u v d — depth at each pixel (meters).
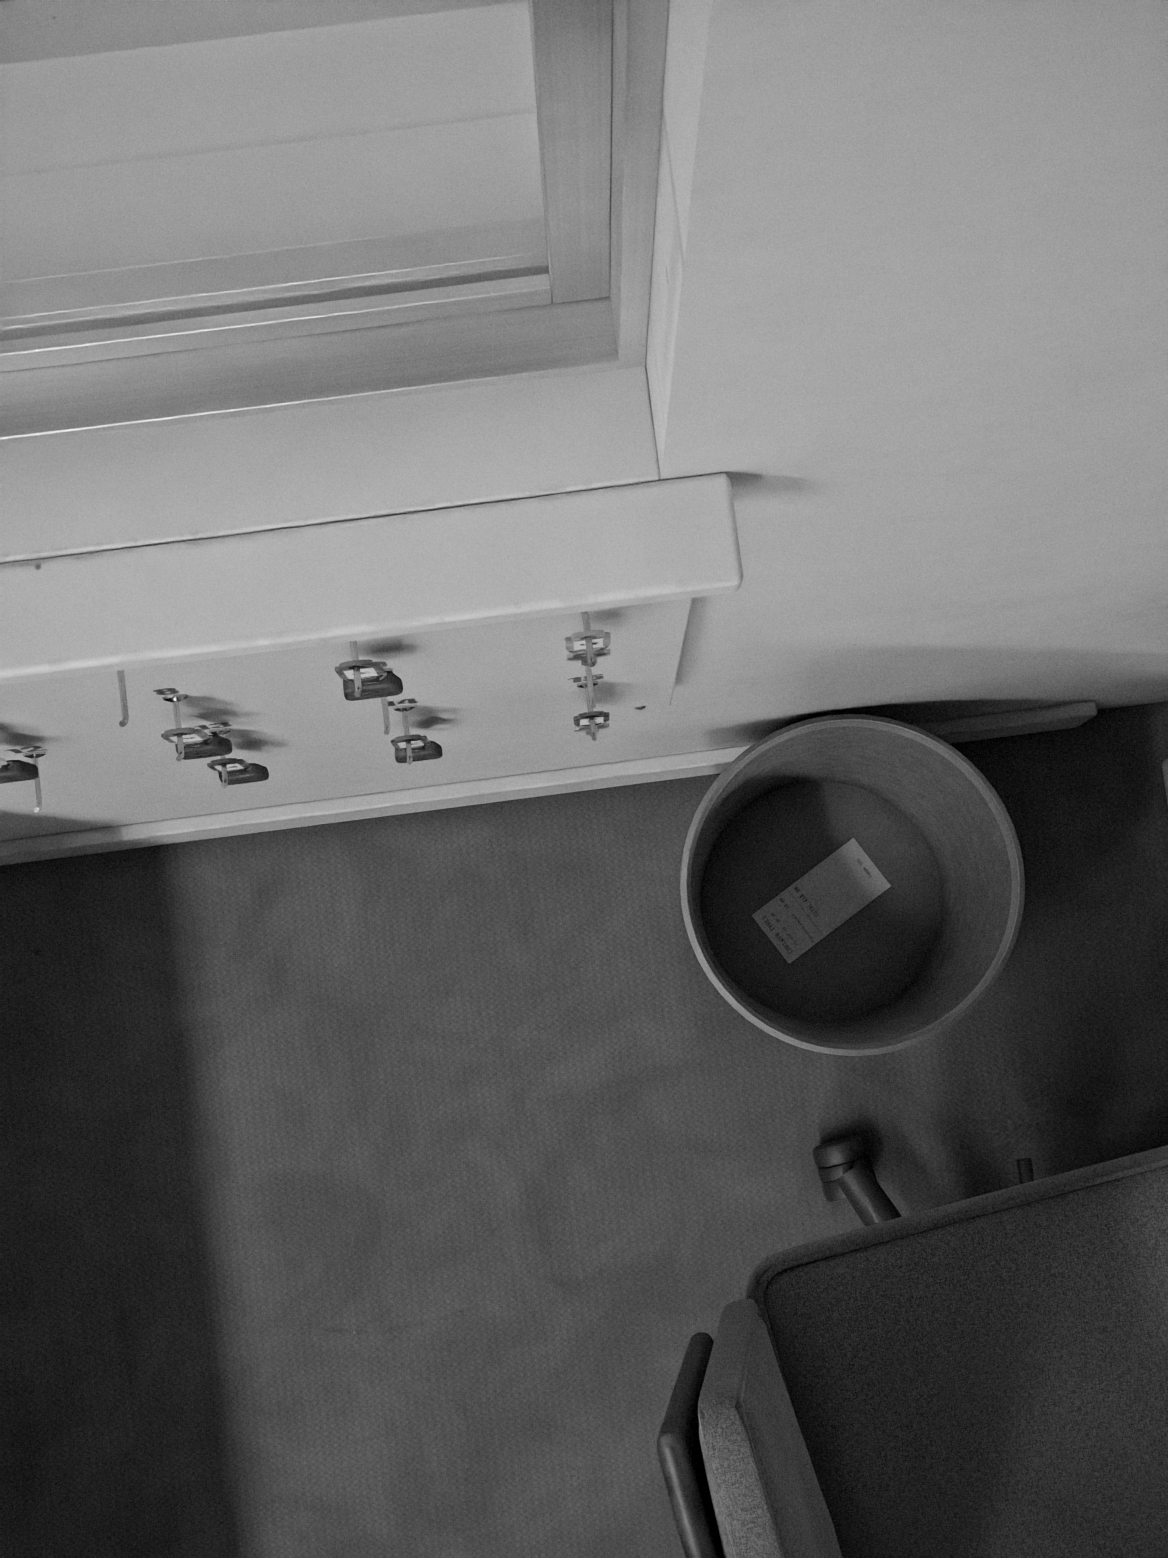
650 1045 2.327
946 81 0.652
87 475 1.086
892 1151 2.317
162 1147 2.322
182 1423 2.300
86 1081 2.328
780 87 0.640
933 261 0.812
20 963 2.338
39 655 1.080
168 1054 2.329
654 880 2.340
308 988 2.334
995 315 0.889
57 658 1.079
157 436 1.088
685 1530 1.432
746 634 1.577
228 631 1.080
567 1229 2.313
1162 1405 1.838
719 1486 1.417
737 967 2.328
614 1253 2.311
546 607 1.082
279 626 1.080
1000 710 2.243
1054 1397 1.836
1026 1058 2.324
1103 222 0.795
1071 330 0.924
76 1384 2.304
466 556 1.082
